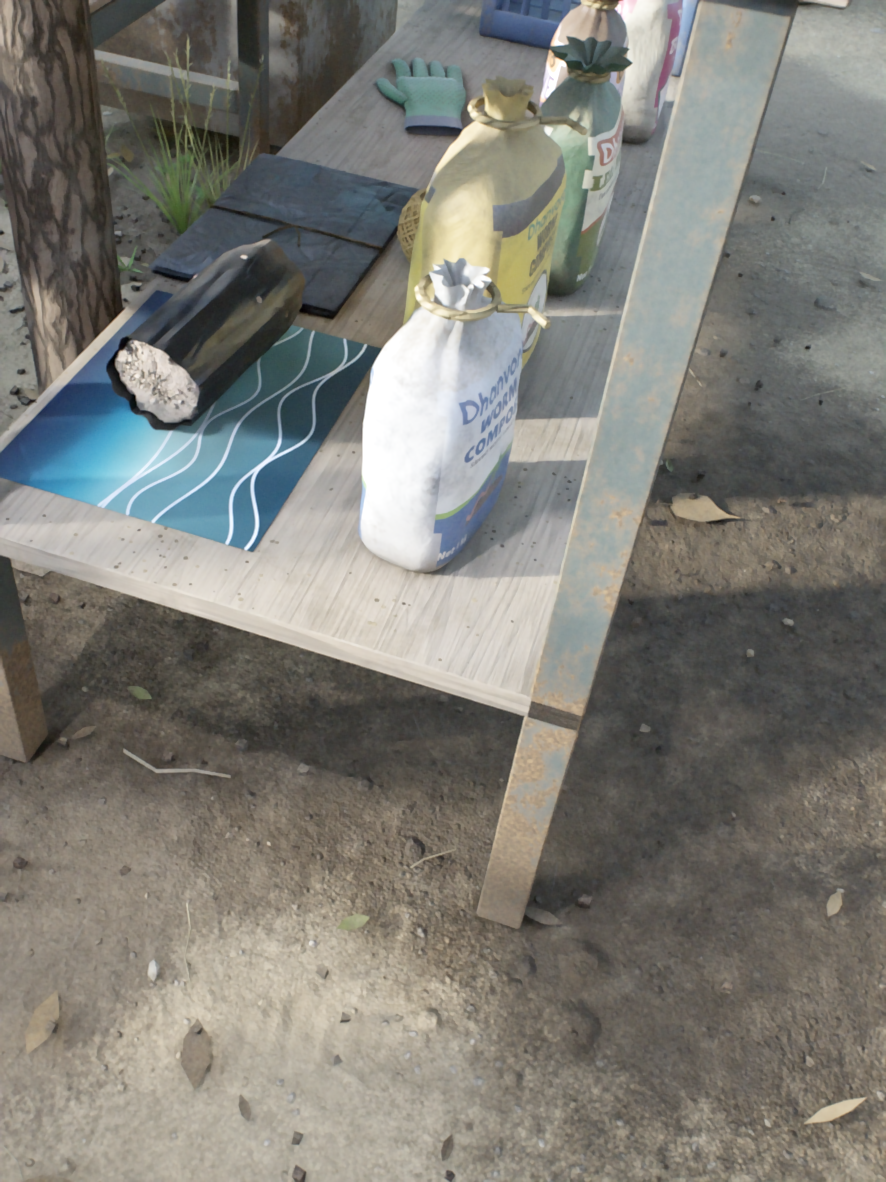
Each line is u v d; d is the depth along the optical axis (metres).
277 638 0.853
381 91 1.513
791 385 1.666
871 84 2.518
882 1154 0.911
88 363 1.040
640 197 1.368
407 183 1.342
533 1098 0.919
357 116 1.458
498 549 0.915
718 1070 0.948
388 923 1.017
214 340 0.956
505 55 1.644
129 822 1.064
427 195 0.918
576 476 0.988
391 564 0.893
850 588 1.371
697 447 1.541
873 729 1.217
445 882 1.048
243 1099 0.891
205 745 1.132
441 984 0.980
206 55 1.849
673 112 0.523
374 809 1.097
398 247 1.236
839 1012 0.992
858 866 1.098
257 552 0.889
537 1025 0.961
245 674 1.201
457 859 1.065
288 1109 0.897
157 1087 0.901
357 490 0.951
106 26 1.243
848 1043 0.973
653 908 1.048
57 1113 0.881
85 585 1.268
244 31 1.620
